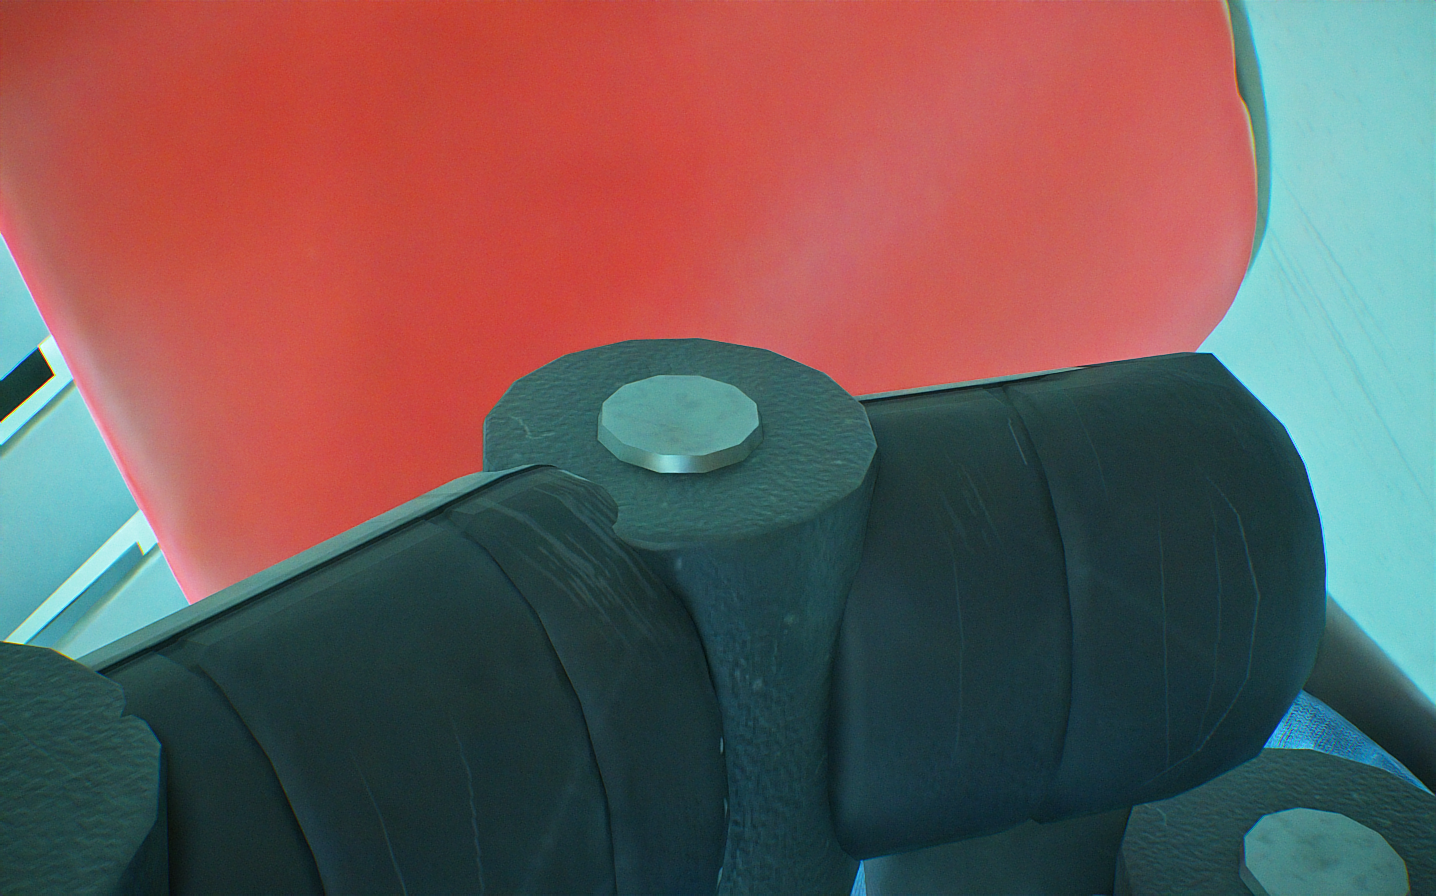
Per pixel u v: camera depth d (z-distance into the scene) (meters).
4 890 0.057
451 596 0.071
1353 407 0.200
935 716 0.081
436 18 0.156
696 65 0.159
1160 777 0.087
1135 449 0.085
